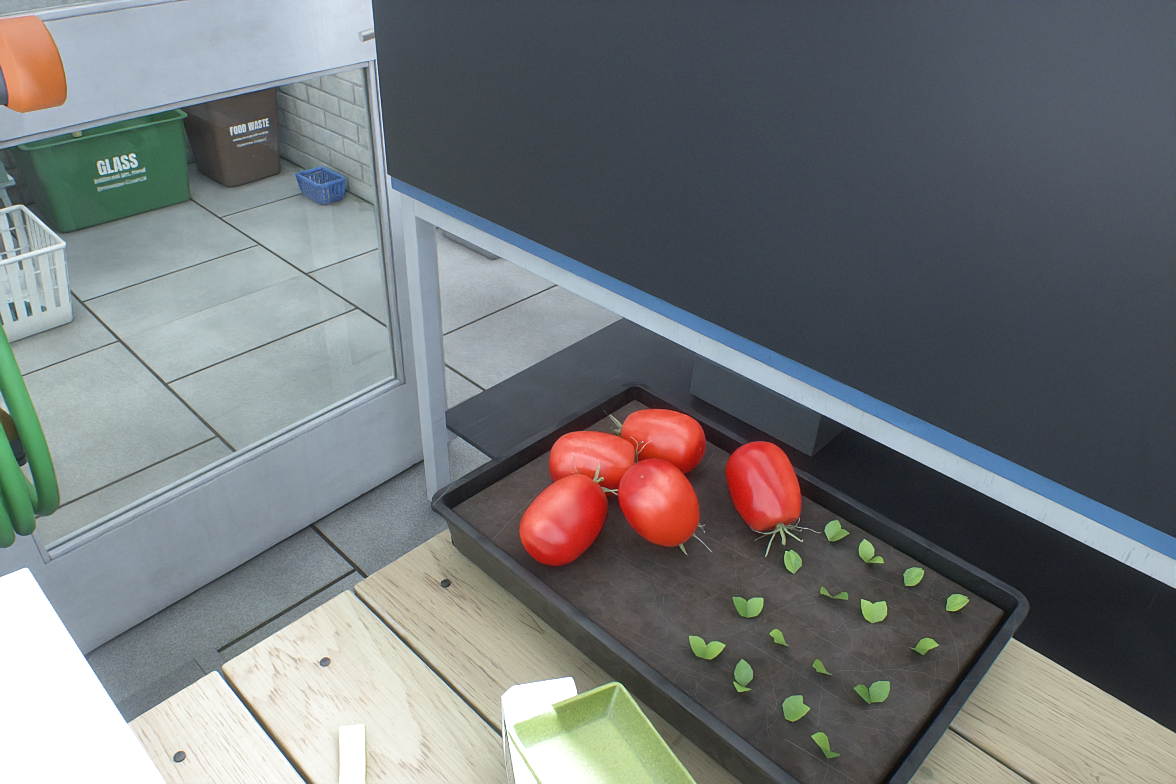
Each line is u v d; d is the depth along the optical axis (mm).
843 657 587
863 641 599
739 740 520
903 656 589
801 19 871
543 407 1881
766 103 938
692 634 600
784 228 986
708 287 1100
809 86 895
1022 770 568
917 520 1625
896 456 1782
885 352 959
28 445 654
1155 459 799
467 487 709
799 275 997
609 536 676
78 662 496
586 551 662
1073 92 727
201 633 1636
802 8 866
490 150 1288
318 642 636
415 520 1912
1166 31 663
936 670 580
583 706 496
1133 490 825
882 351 961
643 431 714
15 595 533
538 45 1136
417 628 651
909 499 1673
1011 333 850
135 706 1492
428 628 651
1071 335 809
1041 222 788
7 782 427
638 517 613
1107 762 573
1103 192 741
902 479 1722
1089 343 801
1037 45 732
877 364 972
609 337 2130
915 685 570
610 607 617
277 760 557
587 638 609
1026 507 930
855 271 945
